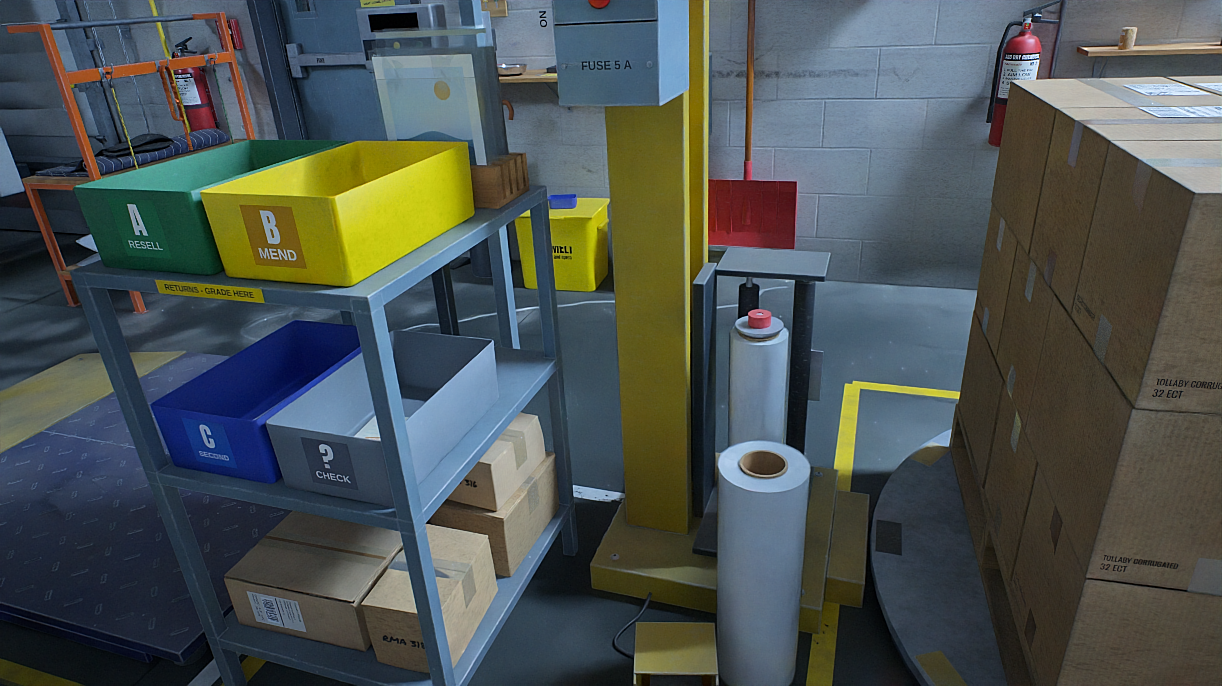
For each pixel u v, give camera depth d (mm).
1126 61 2851
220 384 1464
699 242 1732
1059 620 1191
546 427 2512
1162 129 1163
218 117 4314
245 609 1539
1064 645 1163
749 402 1626
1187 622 1083
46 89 4568
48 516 2076
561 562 1919
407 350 1572
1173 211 902
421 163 1196
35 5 4329
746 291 1742
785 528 1352
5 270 4401
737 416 1658
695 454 1814
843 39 3126
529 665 1633
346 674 1437
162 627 1680
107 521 2042
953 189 3230
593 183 3747
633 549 1837
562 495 1862
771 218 3491
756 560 1380
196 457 1341
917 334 2998
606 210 3664
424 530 1231
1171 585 1066
